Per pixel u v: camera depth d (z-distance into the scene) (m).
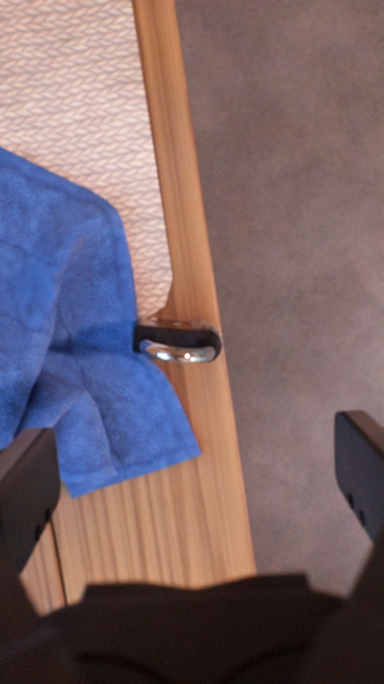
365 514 0.107
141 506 0.324
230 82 1.154
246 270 1.194
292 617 0.056
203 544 0.326
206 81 1.155
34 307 0.286
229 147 1.168
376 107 1.152
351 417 0.118
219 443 0.319
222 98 1.158
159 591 0.063
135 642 0.054
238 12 1.139
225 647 0.053
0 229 0.302
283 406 1.223
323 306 1.198
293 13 1.137
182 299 0.311
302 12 1.136
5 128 0.301
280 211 1.179
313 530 1.251
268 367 1.215
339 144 1.161
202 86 1.157
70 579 0.330
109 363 0.311
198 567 0.327
